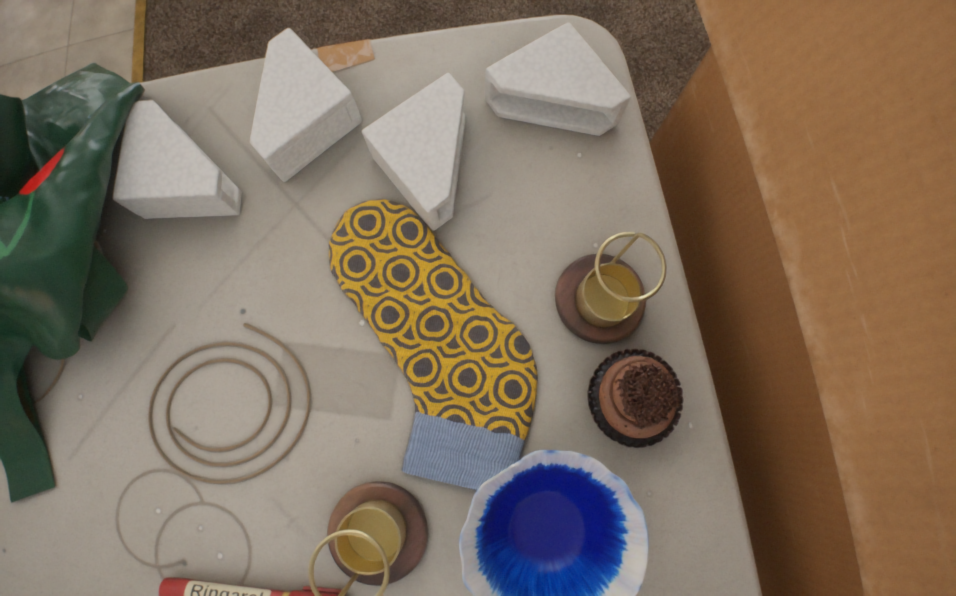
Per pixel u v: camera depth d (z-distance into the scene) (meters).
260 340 0.414
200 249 0.427
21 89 1.238
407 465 0.393
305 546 0.384
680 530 0.400
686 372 0.427
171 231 0.429
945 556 0.190
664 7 1.384
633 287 0.409
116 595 0.366
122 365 0.403
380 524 0.379
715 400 0.425
